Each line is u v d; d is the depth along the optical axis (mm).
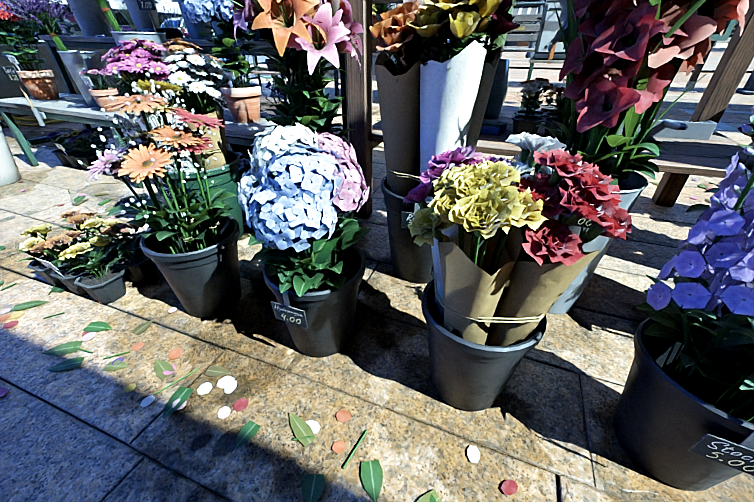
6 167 1471
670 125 1005
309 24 663
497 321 460
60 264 790
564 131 644
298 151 503
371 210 1268
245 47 1156
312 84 834
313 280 550
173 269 698
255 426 574
